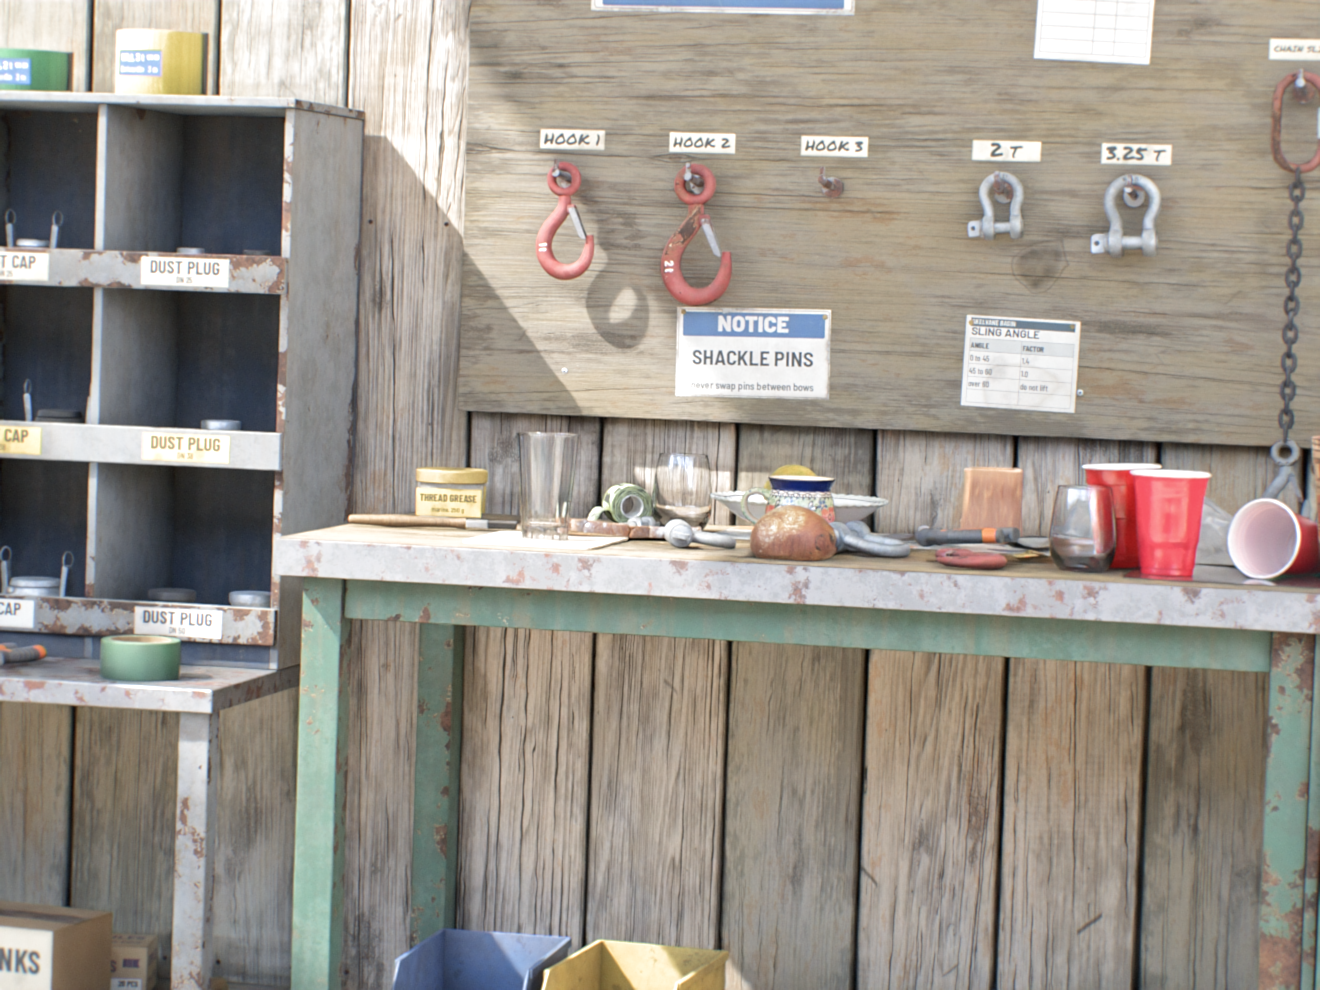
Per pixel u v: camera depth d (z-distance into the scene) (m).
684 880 4.855
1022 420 4.686
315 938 4.365
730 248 4.764
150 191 4.822
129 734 5.029
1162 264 4.635
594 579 4.219
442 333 4.897
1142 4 4.624
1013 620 4.162
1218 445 4.664
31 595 4.708
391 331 4.913
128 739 5.029
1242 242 4.611
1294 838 4.091
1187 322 4.632
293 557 4.303
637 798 4.865
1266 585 4.093
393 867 4.949
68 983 4.669
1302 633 4.078
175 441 4.644
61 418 4.793
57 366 4.998
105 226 4.671
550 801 4.893
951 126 4.689
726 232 4.764
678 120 4.772
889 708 4.780
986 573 4.131
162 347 4.893
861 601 4.147
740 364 4.767
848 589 4.150
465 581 4.255
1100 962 4.731
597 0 4.789
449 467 4.712
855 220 4.724
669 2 4.767
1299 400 4.604
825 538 4.224
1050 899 4.742
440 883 4.850
